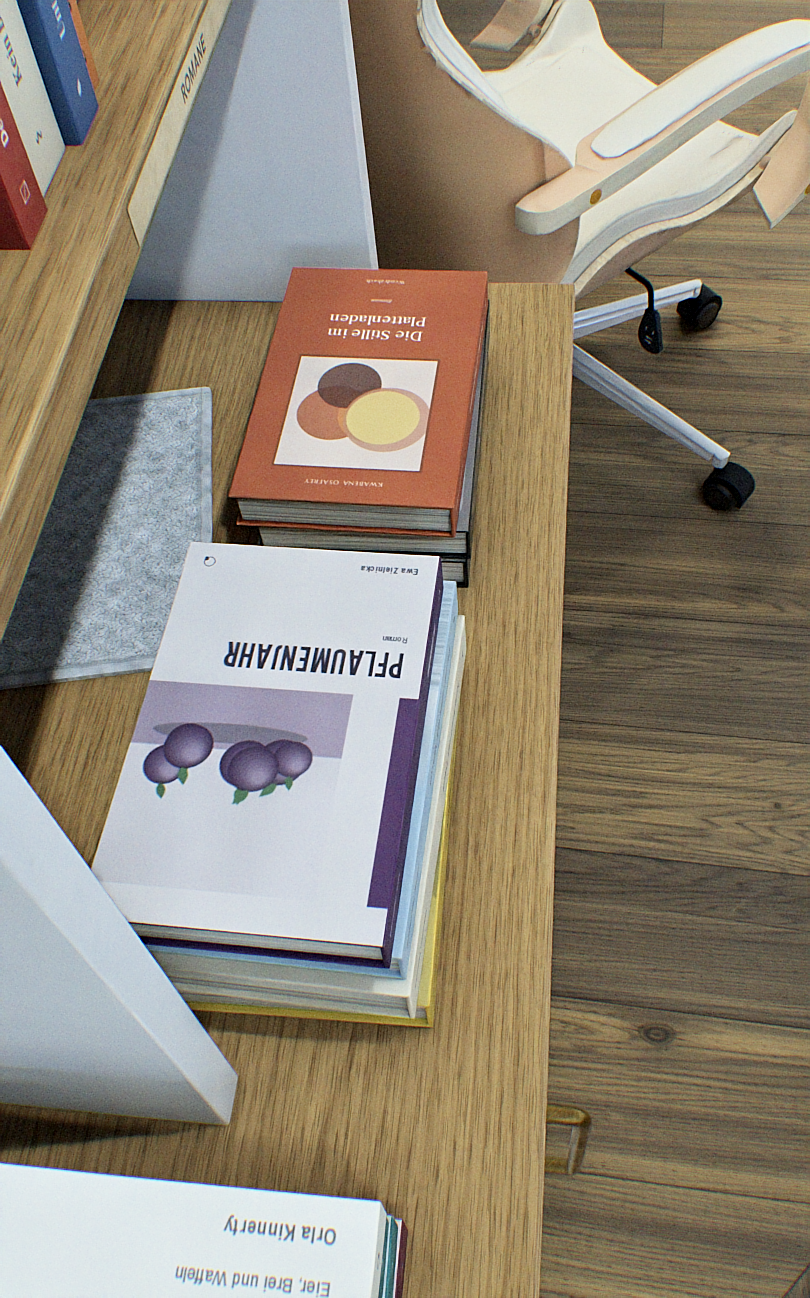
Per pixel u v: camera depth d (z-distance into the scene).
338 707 0.566
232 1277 0.448
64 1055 0.495
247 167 0.834
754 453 1.825
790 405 1.877
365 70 1.093
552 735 0.690
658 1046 1.330
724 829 1.473
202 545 0.631
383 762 0.547
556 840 1.480
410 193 1.210
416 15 1.004
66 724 0.719
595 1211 1.239
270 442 0.727
